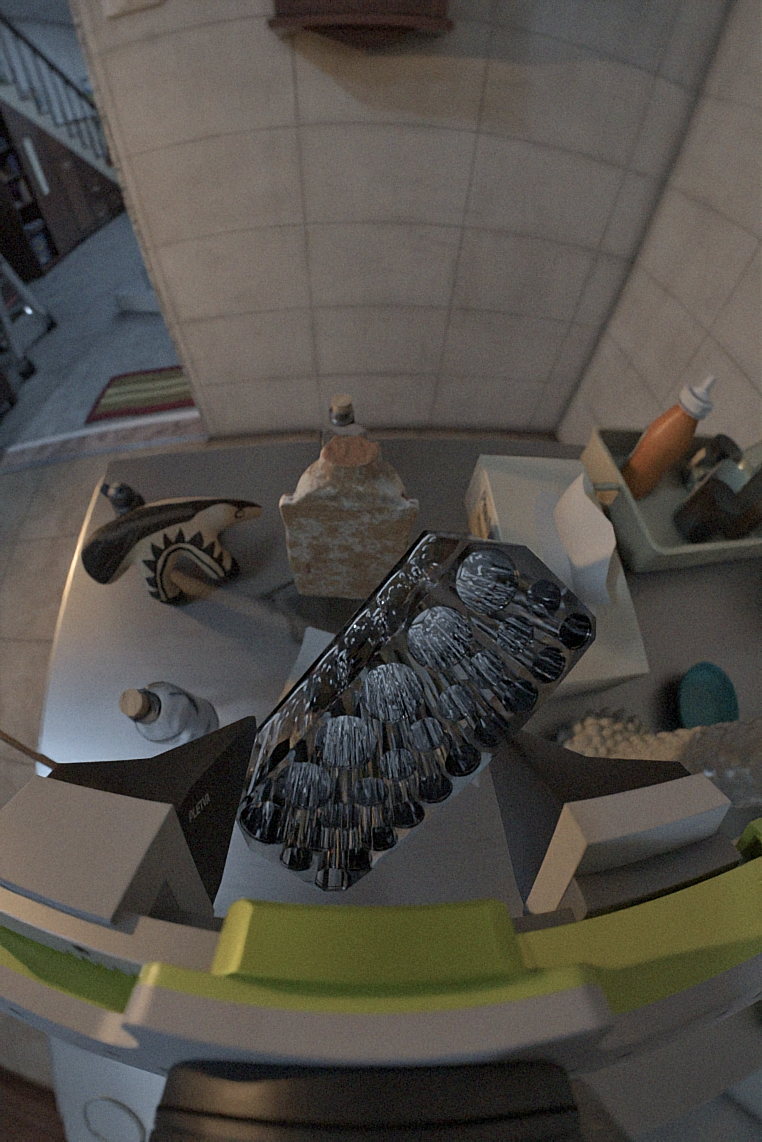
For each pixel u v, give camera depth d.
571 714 0.284
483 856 0.239
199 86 0.419
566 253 0.800
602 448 0.344
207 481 0.381
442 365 1.184
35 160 1.908
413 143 0.578
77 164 2.464
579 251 0.787
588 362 1.132
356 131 0.553
